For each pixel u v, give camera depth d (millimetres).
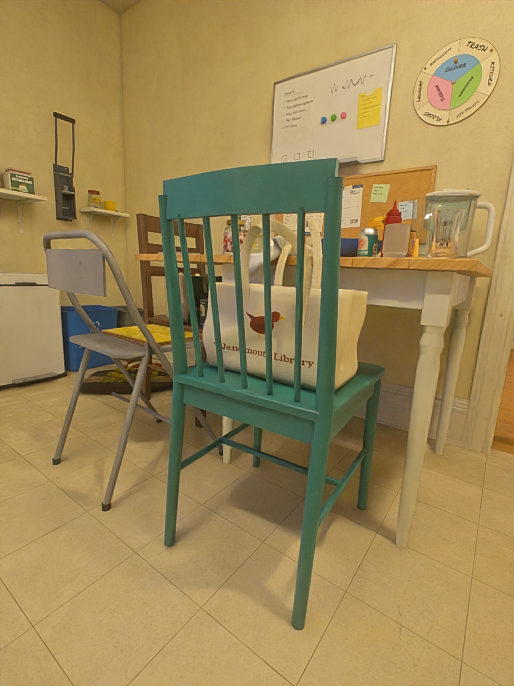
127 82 2468
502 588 802
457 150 1366
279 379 775
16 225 2116
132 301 929
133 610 708
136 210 2598
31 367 1965
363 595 767
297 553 873
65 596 730
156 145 2377
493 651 664
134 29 2354
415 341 1552
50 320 2008
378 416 1682
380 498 1107
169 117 2269
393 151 1503
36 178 2164
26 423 1494
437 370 803
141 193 2538
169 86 2233
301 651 647
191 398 812
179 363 806
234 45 1905
